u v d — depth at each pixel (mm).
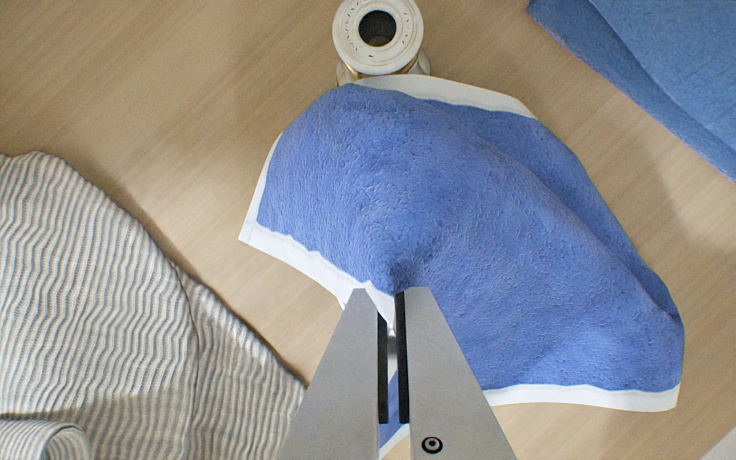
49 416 197
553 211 187
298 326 232
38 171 226
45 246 221
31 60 245
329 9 237
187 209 237
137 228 233
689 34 205
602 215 213
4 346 206
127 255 228
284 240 208
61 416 198
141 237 232
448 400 125
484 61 232
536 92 230
